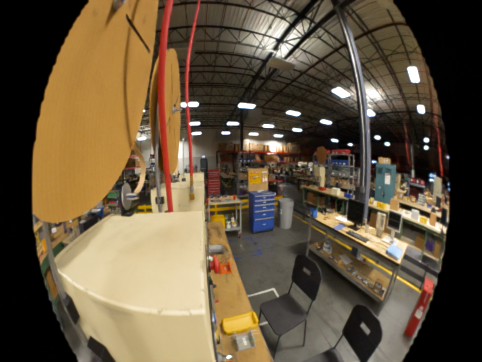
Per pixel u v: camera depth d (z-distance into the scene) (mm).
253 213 4145
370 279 1503
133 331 96
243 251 3379
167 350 108
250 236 4103
